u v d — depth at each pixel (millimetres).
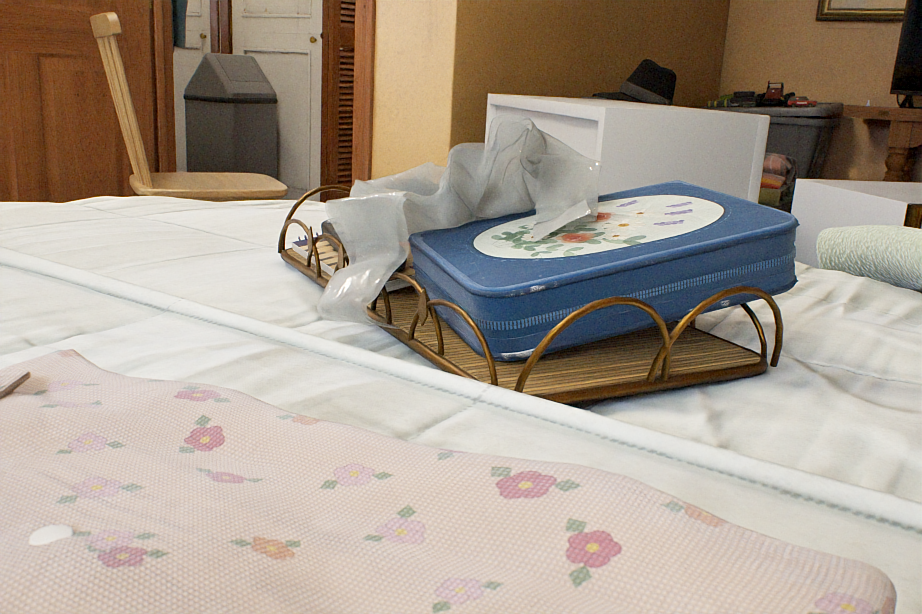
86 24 2834
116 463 222
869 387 588
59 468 216
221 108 4552
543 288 537
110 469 217
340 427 253
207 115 4616
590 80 3136
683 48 3860
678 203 656
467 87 2479
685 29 3836
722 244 572
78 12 2803
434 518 207
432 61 2437
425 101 2475
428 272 643
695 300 580
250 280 761
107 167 3000
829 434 492
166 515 196
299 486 222
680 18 3762
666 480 362
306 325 664
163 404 265
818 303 828
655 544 192
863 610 169
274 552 187
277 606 168
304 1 4728
